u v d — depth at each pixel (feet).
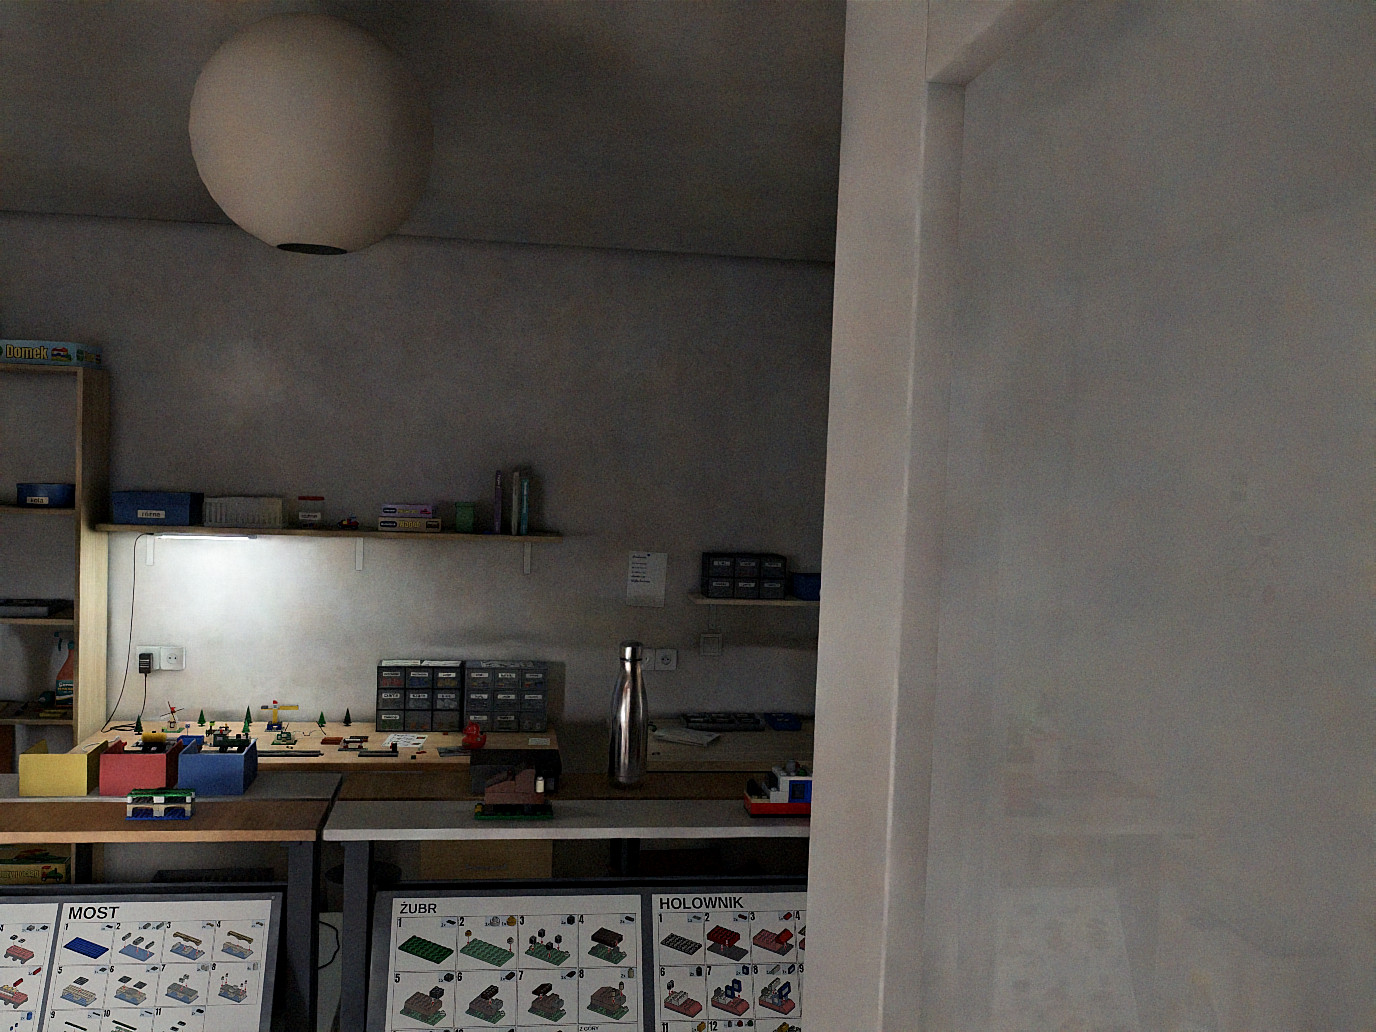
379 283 15.024
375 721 15.323
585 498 15.542
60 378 14.471
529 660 15.558
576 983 6.826
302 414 14.982
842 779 1.526
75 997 6.438
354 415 15.072
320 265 14.912
